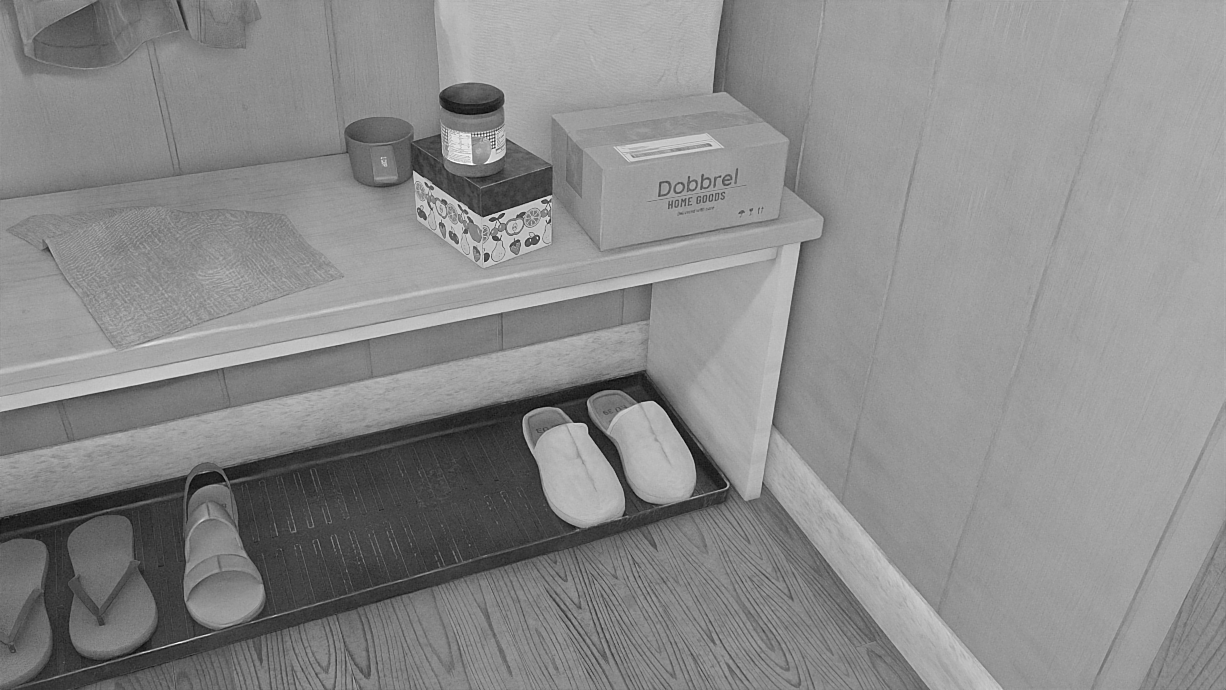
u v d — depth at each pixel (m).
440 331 1.582
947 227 1.089
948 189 1.076
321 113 1.329
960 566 1.184
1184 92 0.808
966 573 1.177
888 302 1.208
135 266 1.101
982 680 1.175
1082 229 0.927
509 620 1.326
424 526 1.450
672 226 1.187
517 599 1.355
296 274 1.102
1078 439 0.981
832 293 1.311
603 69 1.261
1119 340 0.914
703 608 1.354
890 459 1.268
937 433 1.174
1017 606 1.108
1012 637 1.126
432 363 1.608
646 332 1.731
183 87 1.246
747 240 1.224
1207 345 0.834
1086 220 0.921
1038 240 0.977
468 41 1.177
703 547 1.442
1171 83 0.817
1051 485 1.026
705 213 1.196
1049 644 1.075
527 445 1.601
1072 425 0.985
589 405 1.650
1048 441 1.018
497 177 1.092
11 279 1.077
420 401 1.620
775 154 1.191
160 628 1.294
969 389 1.109
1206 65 0.787
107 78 1.207
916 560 1.260
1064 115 0.919
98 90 1.211
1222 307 0.815
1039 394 1.016
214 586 1.332
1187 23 0.794
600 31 1.234
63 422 1.419
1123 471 0.939
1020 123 0.968
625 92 1.288
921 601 1.259
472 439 1.608
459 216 1.128
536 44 1.211
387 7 1.291
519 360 1.656
